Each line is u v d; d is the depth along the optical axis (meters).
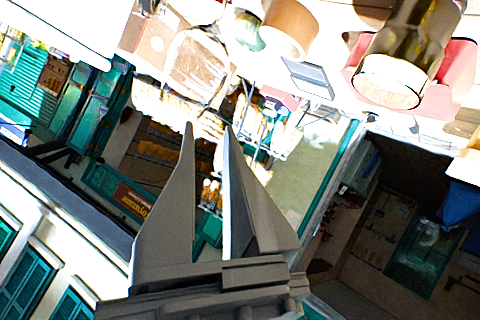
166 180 8.101
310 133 4.012
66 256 5.748
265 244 0.131
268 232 0.135
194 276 0.115
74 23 0.541
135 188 5.221
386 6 0.396
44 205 6.074
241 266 0.124
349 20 0.455
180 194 0.131
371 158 4.681
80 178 6.006
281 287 0.123
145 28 0.745
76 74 6.159
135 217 5.114
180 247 0.118
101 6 0.559
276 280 0.125
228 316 0.125
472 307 7.371
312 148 3.960
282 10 0.476
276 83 0.924
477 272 7.404
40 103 7.123
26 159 4.088
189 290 0.118
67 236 5.845
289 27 0.475
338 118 3.817
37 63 7.379
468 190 4.346
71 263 5.656
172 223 0.123
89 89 5.827
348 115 3.696
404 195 7.683
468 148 0.514
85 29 0.554
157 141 7.439
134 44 0.753
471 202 4.313
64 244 5.836
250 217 0.137
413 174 5.273
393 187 8.003
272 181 4.146
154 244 0.116
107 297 5.127
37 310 5.767
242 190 0.144
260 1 0.529
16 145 6.464
